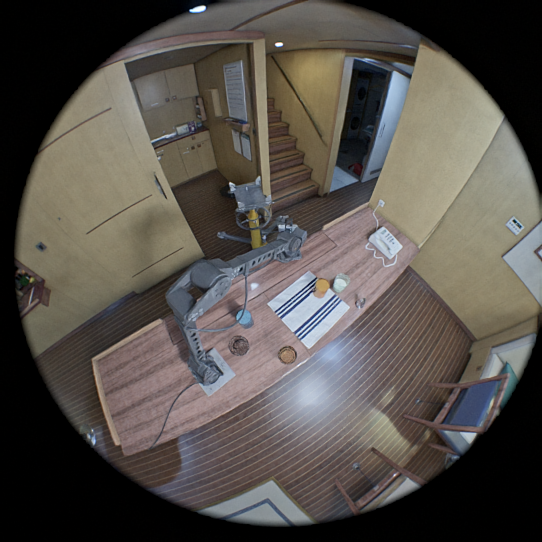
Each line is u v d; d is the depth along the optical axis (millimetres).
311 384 1334
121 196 1036
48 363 1080
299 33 739
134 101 672
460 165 607
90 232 1005
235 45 944
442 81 431
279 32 726
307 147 2387
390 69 1408
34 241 675
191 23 396
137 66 849
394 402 1177
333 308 856
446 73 390
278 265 999
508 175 653
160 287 1841
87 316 1434
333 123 1794
